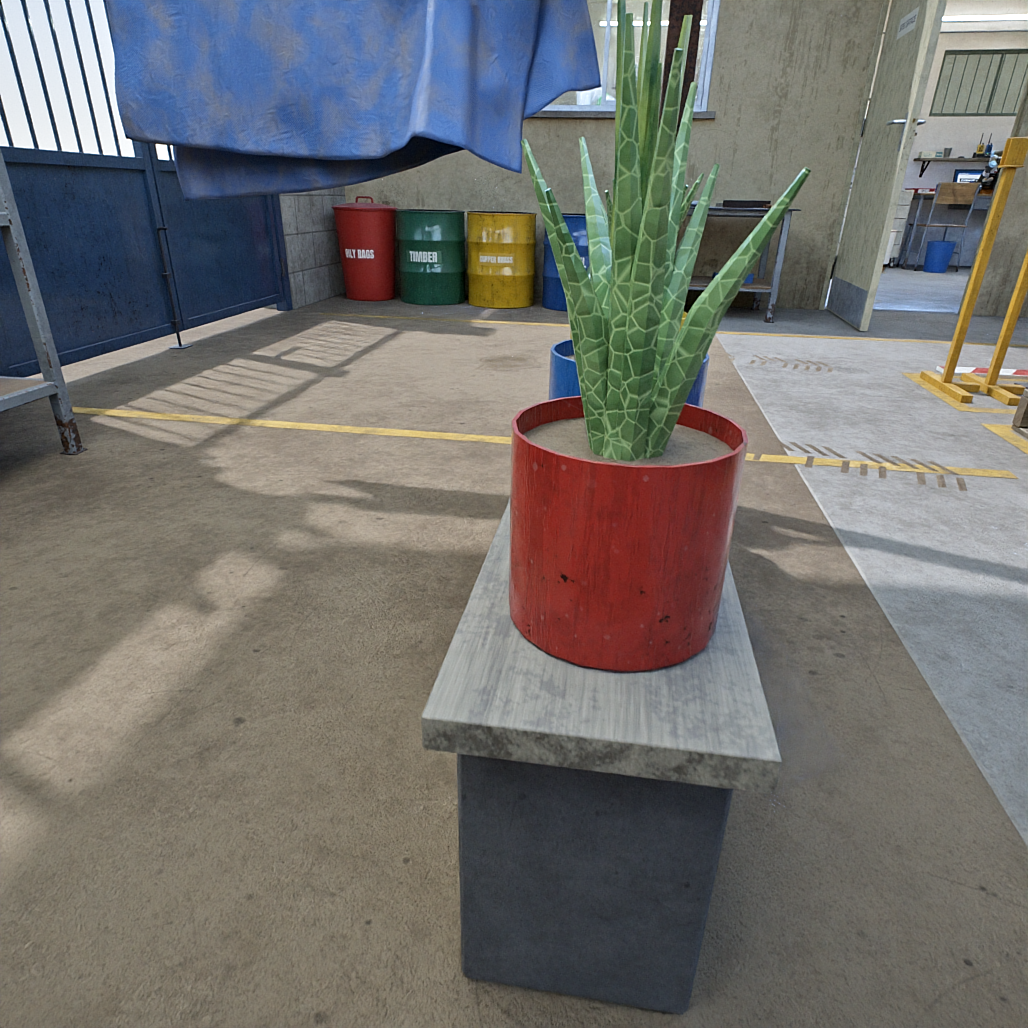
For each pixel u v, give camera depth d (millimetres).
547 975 625
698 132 4327
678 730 442
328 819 808
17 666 1052
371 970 654
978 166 7641
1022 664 1111
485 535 1485
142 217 2881
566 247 420
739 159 4356
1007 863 776
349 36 1409
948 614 1240
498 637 530
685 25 609
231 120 1482
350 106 1454
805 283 4600
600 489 435
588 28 1387
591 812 531
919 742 945
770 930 698
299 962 659
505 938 611
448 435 2088
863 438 2149
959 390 2600
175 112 1487
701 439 529
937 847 793
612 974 610
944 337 3782
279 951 668
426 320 3953
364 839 784
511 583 534
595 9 7548
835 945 686
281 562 1359
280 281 4031
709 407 2433
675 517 441
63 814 808
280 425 2140
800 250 4522
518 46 1391
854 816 829
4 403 1647
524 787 531
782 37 4066
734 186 4422
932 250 7142
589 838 543
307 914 703
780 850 783
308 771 873
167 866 749
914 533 1540
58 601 1217
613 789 518
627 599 465
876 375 2930
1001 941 695
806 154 4293
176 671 1048
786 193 392
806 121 4221
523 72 1417
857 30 4002
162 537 1445
